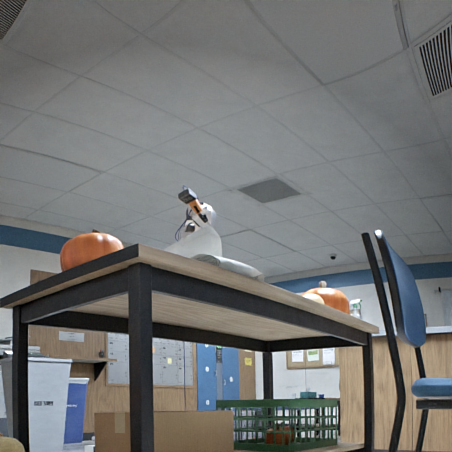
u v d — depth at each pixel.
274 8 1.999
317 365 7.965
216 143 3.793
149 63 2.542
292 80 2.649
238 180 4.594
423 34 2.157
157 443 1.381
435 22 2.104
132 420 1.132
